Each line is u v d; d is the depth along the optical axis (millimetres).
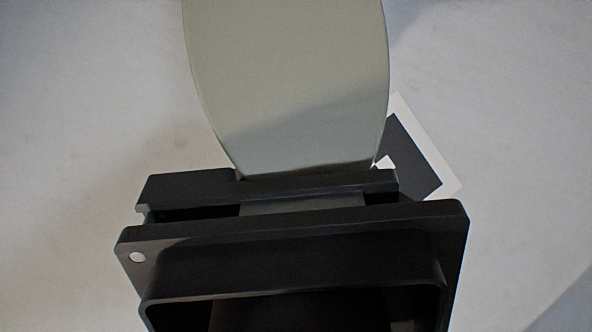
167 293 109
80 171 283
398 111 312
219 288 109
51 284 286
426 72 313
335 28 145
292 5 142
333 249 115
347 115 148
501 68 322
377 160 313
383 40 147
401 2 306
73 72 277
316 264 112
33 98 275
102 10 277
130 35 280
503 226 333
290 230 119
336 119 147
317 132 147
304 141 146
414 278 105
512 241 336
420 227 119
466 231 120
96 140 283
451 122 319
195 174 144
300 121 145
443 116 318
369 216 119
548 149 333
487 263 334
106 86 281
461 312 334
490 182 328
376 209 121
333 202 129
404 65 310
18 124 275
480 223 330
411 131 315
